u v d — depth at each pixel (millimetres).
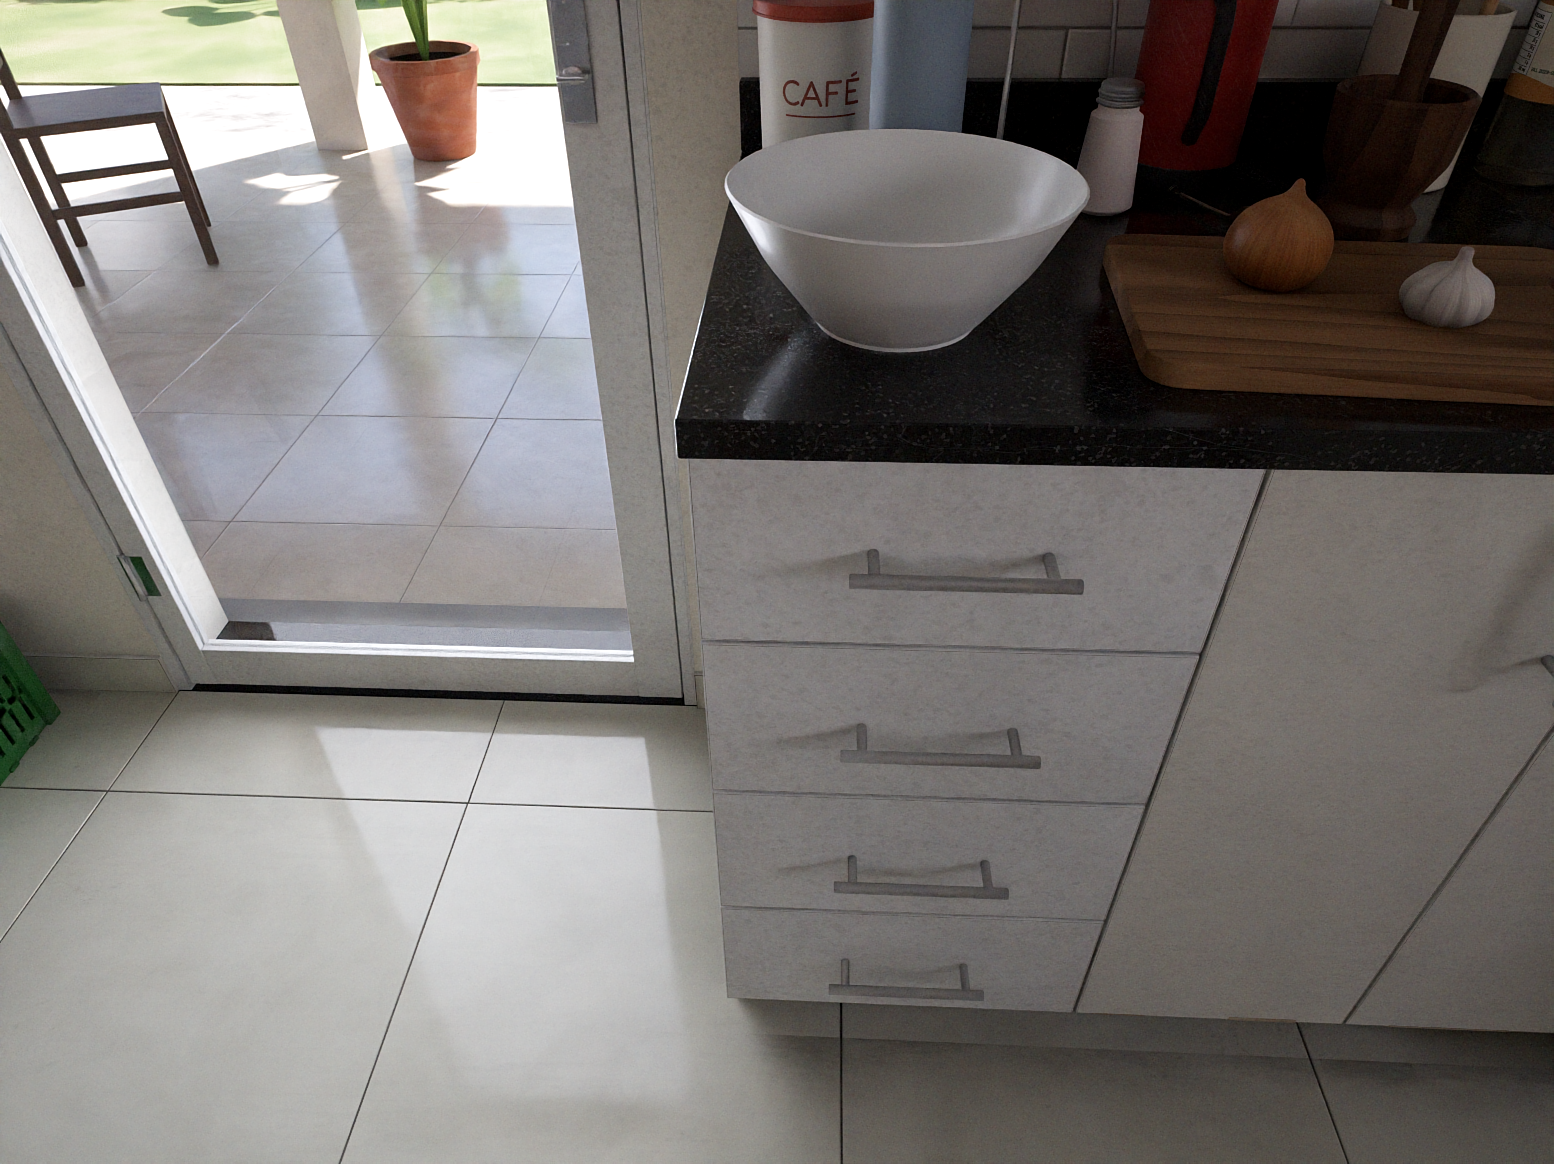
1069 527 712
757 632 791
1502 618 745
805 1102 1180
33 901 1401
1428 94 852
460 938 1350
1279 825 909
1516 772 849
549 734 1636
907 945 1065
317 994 1290
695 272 1206
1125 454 638
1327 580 731
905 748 868
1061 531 715
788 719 852
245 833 1488
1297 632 763
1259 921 1005
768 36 908
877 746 868
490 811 1515
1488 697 796
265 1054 1230
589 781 1559
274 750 1614
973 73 1047
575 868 1435
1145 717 829
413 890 1409
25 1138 1157
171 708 1689
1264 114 1038
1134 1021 1252
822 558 741
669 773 1570
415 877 1426
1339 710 813
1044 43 1026
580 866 1438
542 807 1520
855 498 706
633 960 1323
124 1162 1136
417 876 1427
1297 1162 1124
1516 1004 1078
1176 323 700
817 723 854
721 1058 1221
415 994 1289
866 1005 1272
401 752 1608
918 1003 1139
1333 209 875
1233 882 966
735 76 1067
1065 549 725
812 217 778
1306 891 969
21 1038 1249
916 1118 1165
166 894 1408
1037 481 689
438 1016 1266
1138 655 787
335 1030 1253
